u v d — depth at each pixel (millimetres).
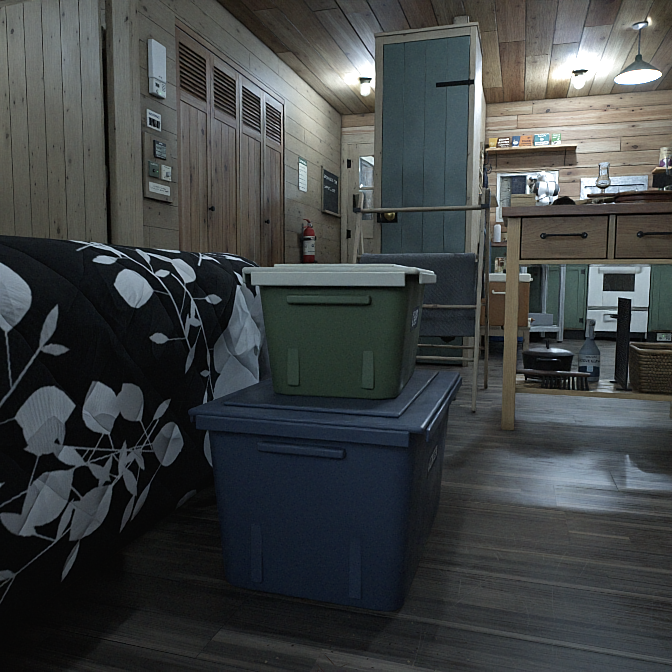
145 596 1042
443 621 970
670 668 855
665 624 965
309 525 1007
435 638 923
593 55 4895
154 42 3259
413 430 913
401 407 1015
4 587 708
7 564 709
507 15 4170
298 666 856
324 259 6300
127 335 919
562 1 3955
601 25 4321
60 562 791
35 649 892
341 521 988
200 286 1137
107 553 883
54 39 3192
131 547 1232
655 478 1680
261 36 4548
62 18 3162
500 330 4307
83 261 864
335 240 6650
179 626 953
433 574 1125
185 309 1081
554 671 848
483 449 1959
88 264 868
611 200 2287
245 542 1049
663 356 2109
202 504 1469
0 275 707
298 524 1013
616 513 1425
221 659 871
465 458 1859
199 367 1147
